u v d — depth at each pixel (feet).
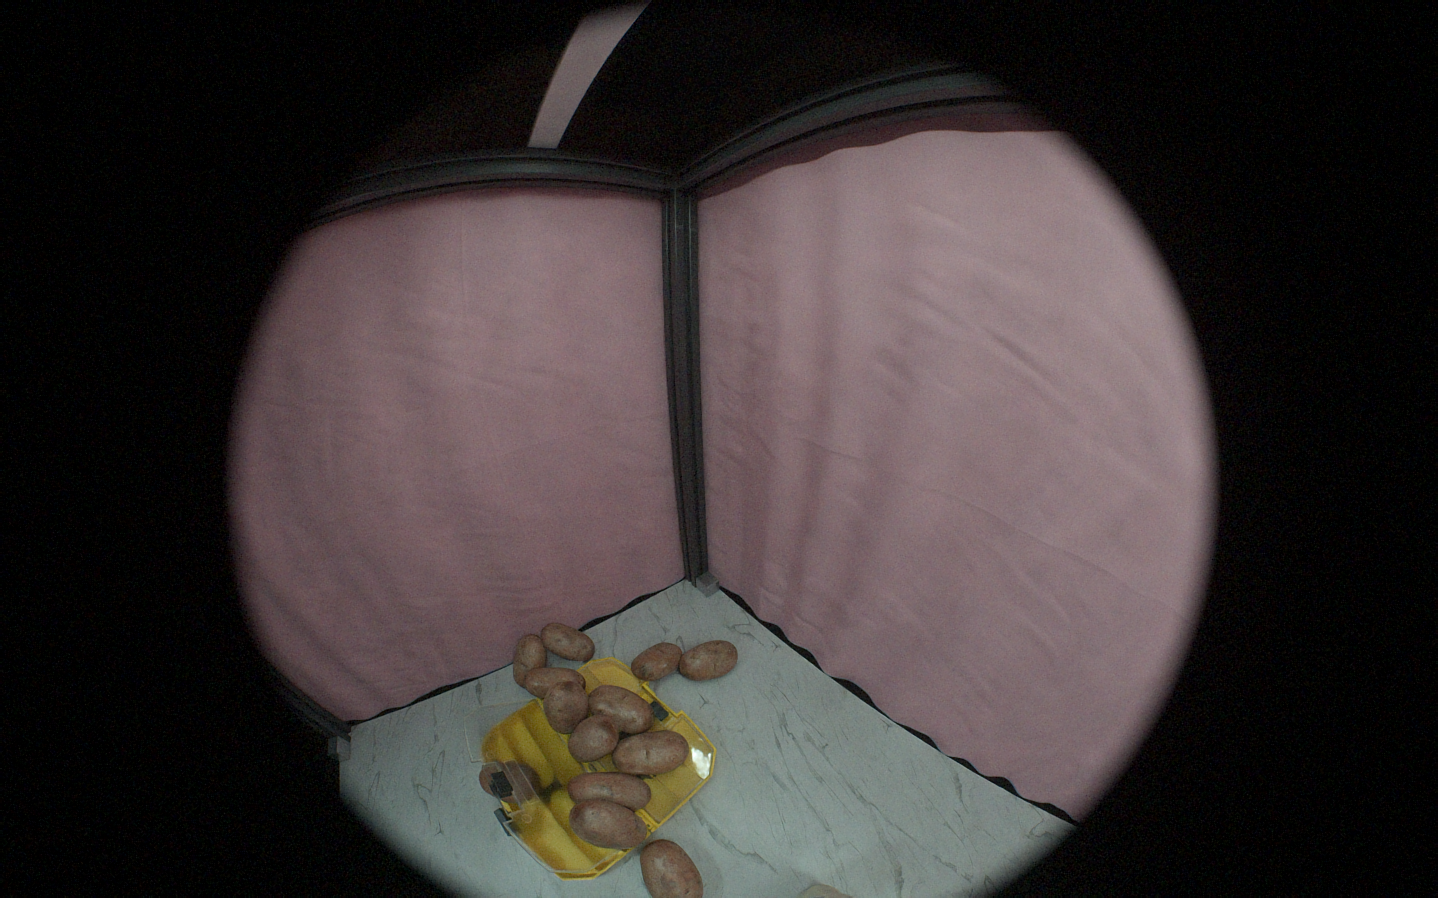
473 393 0.952
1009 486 0.623
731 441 1.570
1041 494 0.538
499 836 0.525
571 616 1.701
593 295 1.138
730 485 1.703
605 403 1.406
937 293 0.596
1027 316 0.444
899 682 1.105
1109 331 0.270
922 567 0.946
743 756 1.098
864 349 0.869
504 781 0.605
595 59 0.216
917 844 0.533
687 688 1.455
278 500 0.384
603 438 1.481
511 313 0.933
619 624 1.842
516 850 0.494
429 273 0.621
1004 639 0.686
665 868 0.516
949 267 0.537
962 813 0.586
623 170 0.802
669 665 1.414
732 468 1.642
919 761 0.916
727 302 1.240
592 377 1.317
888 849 0.557
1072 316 0.338
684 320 1.314
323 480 0.549
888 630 1.143
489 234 0.714
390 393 0.705
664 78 1.836
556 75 0.234
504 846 0.489
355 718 0.650
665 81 1.781
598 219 0.962
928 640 0.953
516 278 0.876
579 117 2.086
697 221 1.134
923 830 0.586
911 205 0.522
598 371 1.319
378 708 0.795
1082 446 0.414
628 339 1.319
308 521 0.517
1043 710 0.535
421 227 0.504
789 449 1.280
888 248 0.657
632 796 0.737
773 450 1.333
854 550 1.171
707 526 1.987
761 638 1.763
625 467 1.606
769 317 1.094
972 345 0.597
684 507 1.845
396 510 0.830
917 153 0.406
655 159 3.222
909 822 0.647
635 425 1.534
